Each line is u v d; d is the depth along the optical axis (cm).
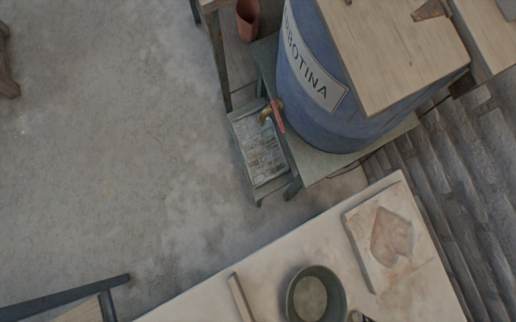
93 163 145.3
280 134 151.6
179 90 154.7
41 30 159.2
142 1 164.9
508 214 74.0
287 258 66.0
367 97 37.8
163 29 161.7
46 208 140.1
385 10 40.6
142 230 139.6
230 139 150.2
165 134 149.6
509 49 38.5
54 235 137.7
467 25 39.0
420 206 110.5
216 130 150.9
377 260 63.0
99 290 107.0
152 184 144.2
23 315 70.6
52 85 152.9
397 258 62.5
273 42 94.8
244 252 139.2
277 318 63.3
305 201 145.0
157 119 151.0
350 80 38.7
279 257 65.9
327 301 63.6
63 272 134.6
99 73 155.2
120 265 136.1
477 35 38.7
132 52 158.2
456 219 93.7
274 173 113.3
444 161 90.7
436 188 98.4
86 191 142.4
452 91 47.1
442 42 39.9
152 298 133.7
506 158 69.7
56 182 142.8
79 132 148.3
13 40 157.5
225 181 145.7
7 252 135.4
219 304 63.5
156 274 135.8
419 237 63.5
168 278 135.6
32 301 74.9
